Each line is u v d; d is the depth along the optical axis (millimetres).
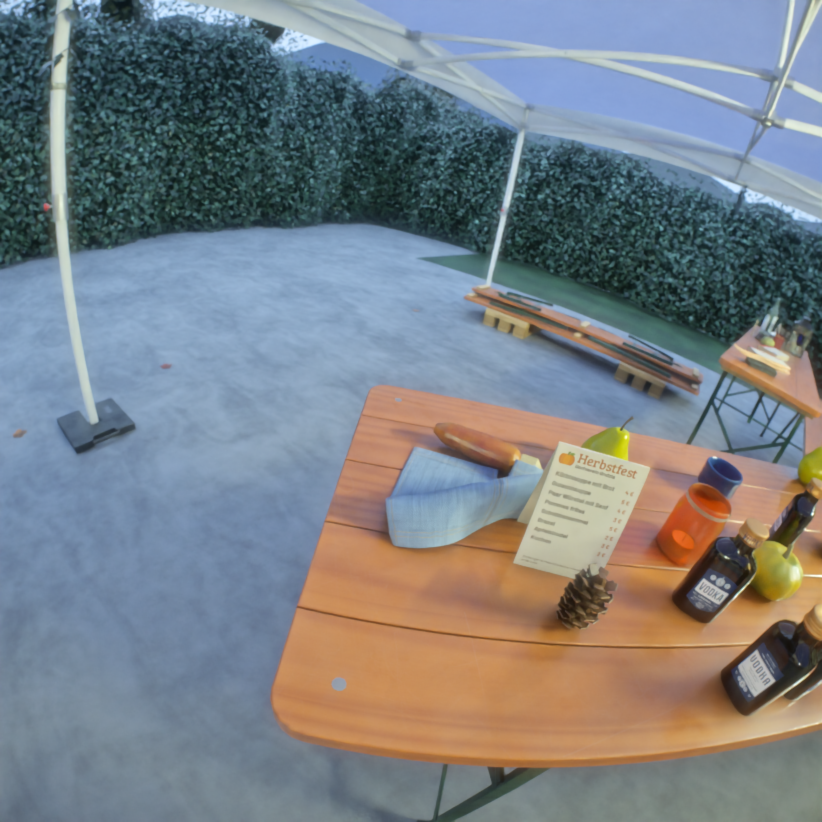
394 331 3208
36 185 3394
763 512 615
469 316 3861
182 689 889
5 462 1369
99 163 4023
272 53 4818
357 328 3147
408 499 471
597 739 293
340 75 6525
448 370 2757
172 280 3657
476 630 386
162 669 919
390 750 279
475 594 423
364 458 592
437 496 470
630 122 2913
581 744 289
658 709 316
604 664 361
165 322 2776
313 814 702
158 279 3646
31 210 3464
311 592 396
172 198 5384
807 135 1782
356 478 553
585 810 745
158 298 3181
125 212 4568
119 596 1062
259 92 5005
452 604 409
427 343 3103
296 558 1335
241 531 1385
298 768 789
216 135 5040
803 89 1031
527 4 1671
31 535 1136
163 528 1319
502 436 697
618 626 401
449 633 381
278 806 703
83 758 661
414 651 358
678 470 693
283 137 5929
